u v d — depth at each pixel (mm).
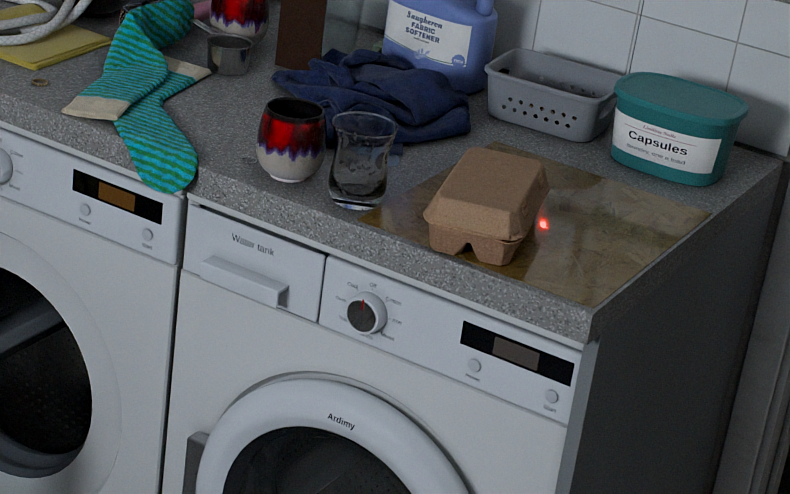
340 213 2149
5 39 2474
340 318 2251
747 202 2397
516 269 2070
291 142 2166
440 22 2525
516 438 2174
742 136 2518
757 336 2603
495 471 2207
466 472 2236
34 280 2532
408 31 2561
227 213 2295
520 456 2180
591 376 2068
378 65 2518
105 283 2449
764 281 2569
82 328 2513
